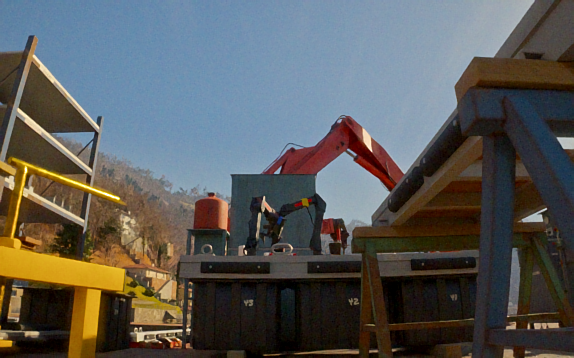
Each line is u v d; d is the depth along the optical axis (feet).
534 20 2.121
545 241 5.516
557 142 1.641
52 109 8.466
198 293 7.588
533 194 4.899
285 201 11.346
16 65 6.869
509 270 2.038
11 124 6.111
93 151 9.283
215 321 7.409
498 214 2.022
